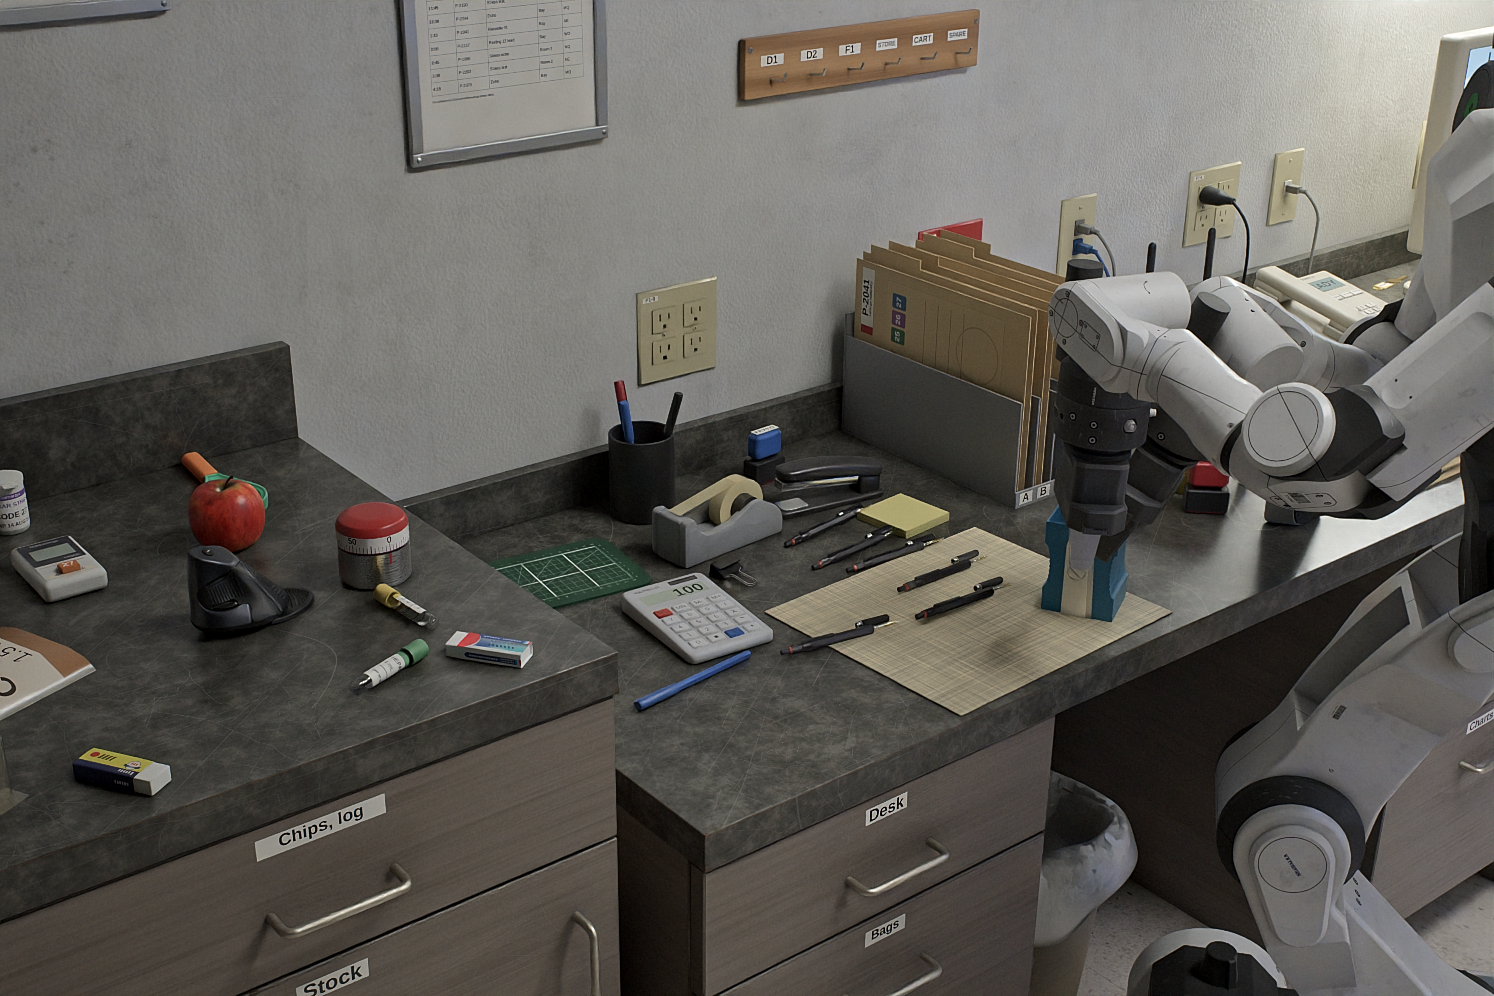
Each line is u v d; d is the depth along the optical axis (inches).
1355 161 115.55
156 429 69.86
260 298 71.62
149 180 67.28
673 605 73.52
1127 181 102.22
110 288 67.71
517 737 56.20
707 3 80.31
